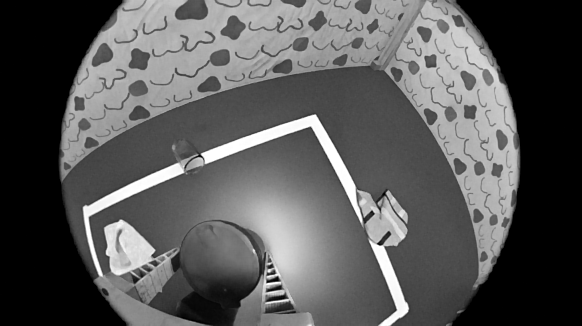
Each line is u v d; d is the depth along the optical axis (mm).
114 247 281
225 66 448
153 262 97
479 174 422
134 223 333
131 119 409
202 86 471
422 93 587
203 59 391
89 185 327
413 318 309
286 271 356
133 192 363
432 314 307
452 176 539
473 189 459
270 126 498
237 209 398
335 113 552
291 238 389
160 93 405
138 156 403
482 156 396
